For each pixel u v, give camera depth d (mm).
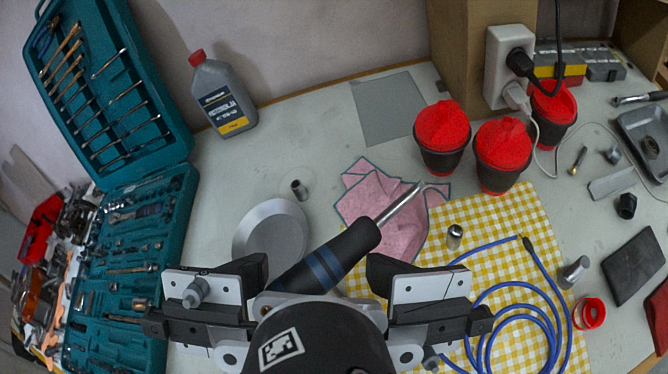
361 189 467
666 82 364
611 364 196
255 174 585
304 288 170
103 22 402
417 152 494
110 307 463
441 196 405
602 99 420
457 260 361
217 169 636
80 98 506
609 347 210
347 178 492
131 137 622
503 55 337
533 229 349
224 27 560
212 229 535
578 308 263
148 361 352
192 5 504
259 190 555
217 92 583
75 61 439
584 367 216
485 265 349
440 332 117
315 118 629
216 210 561
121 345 396
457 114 386
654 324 179
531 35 309
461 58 421
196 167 671
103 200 690
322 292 174
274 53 629
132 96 523
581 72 424
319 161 551
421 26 589
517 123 319
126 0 449
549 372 229
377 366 67
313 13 560
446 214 411
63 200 968
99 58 451
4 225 995
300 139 604
